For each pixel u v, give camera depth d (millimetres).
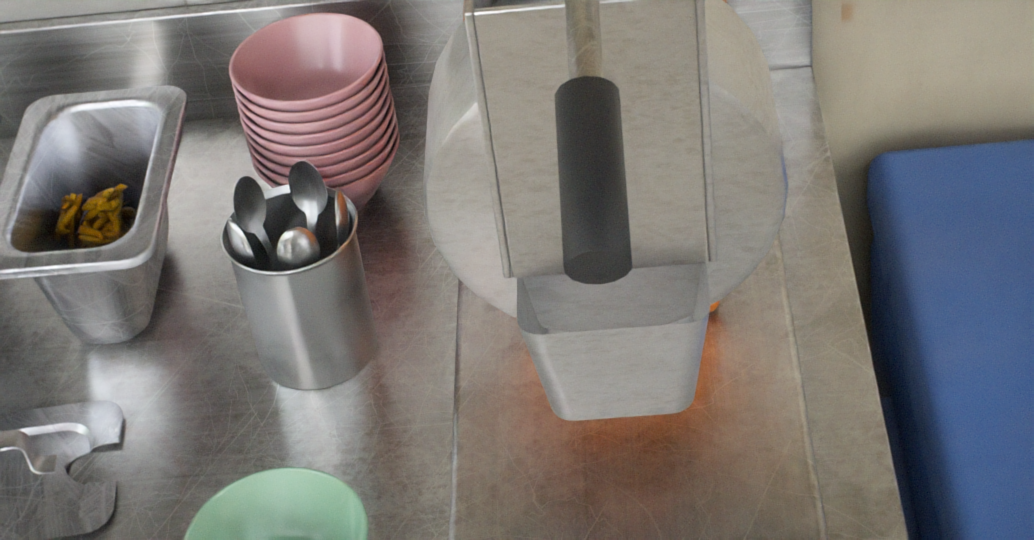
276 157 1194
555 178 848
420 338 1156
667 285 928
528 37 797
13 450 1111
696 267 920
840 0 1306
